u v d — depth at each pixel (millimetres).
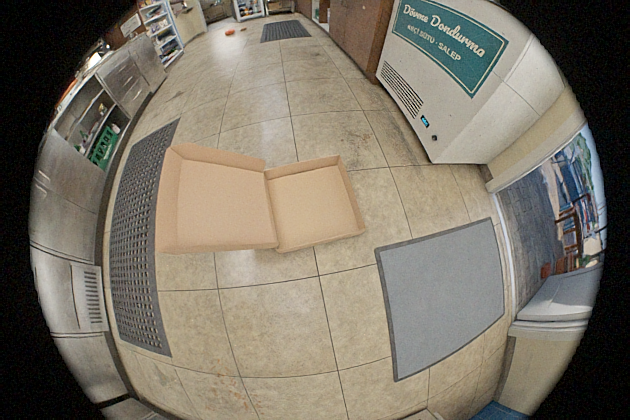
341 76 961
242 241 500
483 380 433
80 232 378
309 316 591
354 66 1019
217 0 1703
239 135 797
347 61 1045
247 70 1006
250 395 479
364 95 900
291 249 611
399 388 492
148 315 543
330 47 1143
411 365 521
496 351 487
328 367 534
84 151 359
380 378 514
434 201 717
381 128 821
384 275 629
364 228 610
